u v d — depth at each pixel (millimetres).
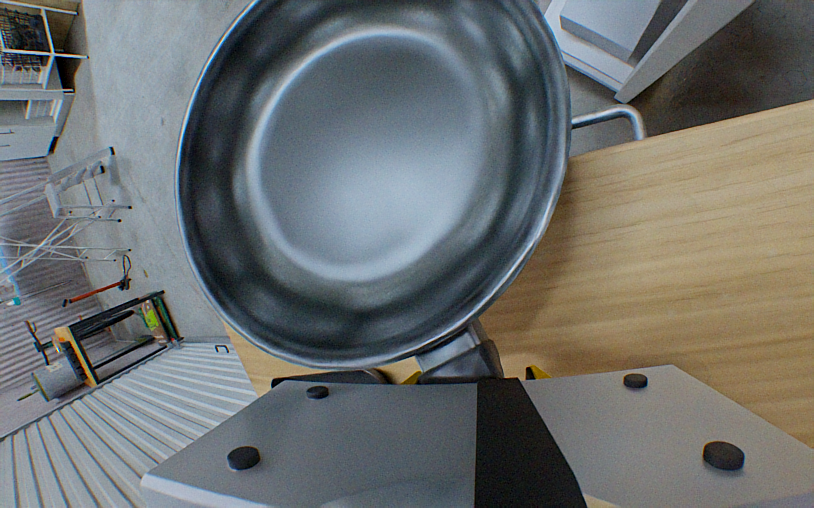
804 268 128
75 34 2162
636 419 56
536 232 108
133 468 904
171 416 1215
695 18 247
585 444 52
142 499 743
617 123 850
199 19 1433
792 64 589
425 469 51
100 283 3495
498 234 132
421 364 126
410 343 123
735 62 654
